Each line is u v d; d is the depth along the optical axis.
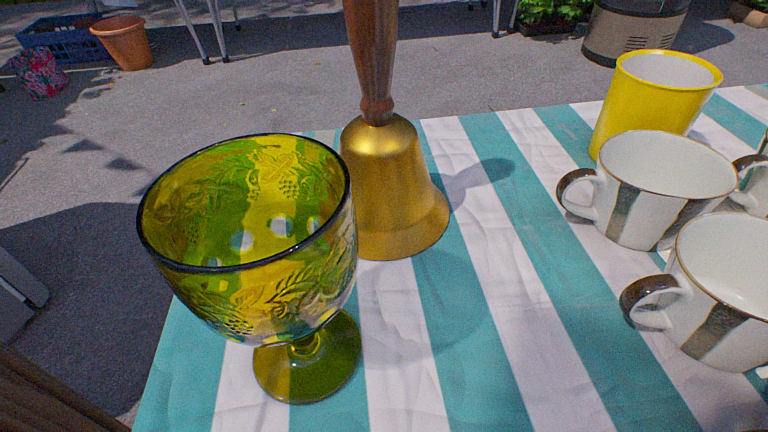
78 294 1.228
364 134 0.286
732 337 0.220
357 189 0.302
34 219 1.486
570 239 0.330
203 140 1.834
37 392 0.371
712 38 2.441
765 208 0.325
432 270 0.312
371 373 0.255
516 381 0.247
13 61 2.141
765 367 0.235
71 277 1.278
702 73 0.350
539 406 0.236
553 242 0.328
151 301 1.198
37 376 0.395
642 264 0.308
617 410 0.233
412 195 0.309
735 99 0.481
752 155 0.305
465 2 3.136
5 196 1.593
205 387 0.252
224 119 1.965
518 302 0.288
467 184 0.386
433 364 0.257
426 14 2.968
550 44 2.473
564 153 0.416
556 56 2.342
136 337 1.112
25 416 0.336
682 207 0.272
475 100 2.003
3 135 1.939
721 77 0.326
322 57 2.468
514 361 0.256
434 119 0.475
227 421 0.237
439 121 0.471
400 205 0.307
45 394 0.382
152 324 1.140
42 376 0.410
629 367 0.251
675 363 0.251
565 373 0.250
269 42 2.686
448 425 0.231
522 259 0.316
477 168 0.403
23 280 1.096
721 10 2.783
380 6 0.227
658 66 0.376
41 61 2.159
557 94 2.014
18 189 1.623
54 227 1.451
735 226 0.258
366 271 0.314
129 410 0.969
